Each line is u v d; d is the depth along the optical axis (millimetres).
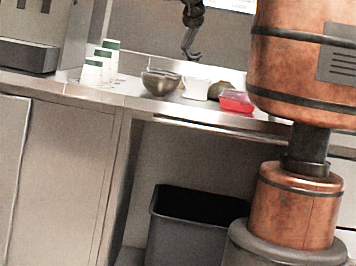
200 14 1766
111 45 2253
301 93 1287
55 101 1910
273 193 1384
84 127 1898
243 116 1795
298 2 1306
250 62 1446
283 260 1309
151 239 1926
